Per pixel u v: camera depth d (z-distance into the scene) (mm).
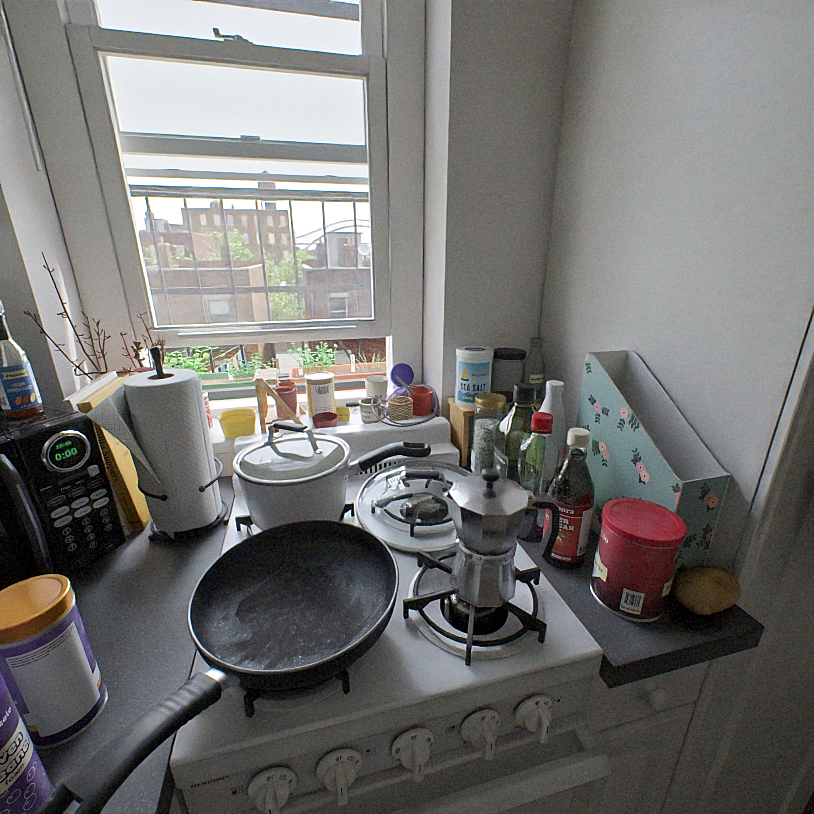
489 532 519
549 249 1002
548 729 510
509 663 517
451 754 537
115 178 905
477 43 835
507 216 963
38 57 808
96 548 690
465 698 495
